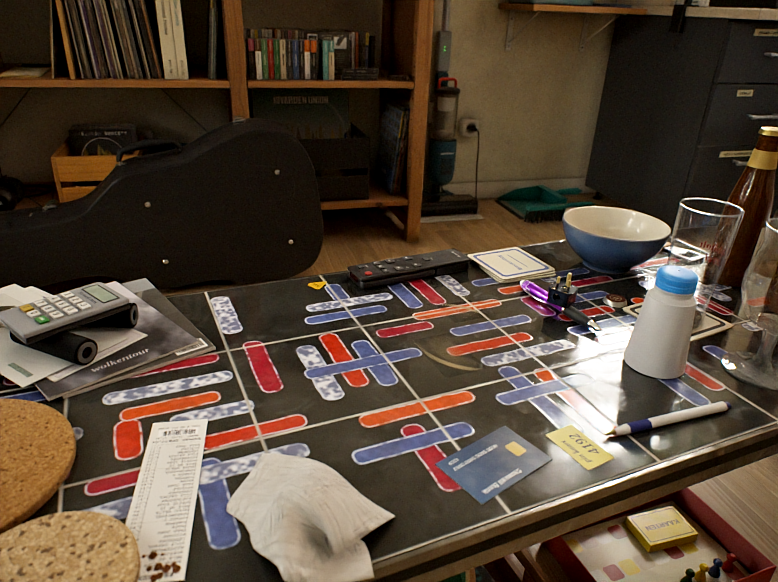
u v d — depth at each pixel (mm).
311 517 401
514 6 2082
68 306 607
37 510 432
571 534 920
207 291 760
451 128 2350
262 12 1988
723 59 1848
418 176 1936
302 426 528
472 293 785
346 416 543
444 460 495
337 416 542
